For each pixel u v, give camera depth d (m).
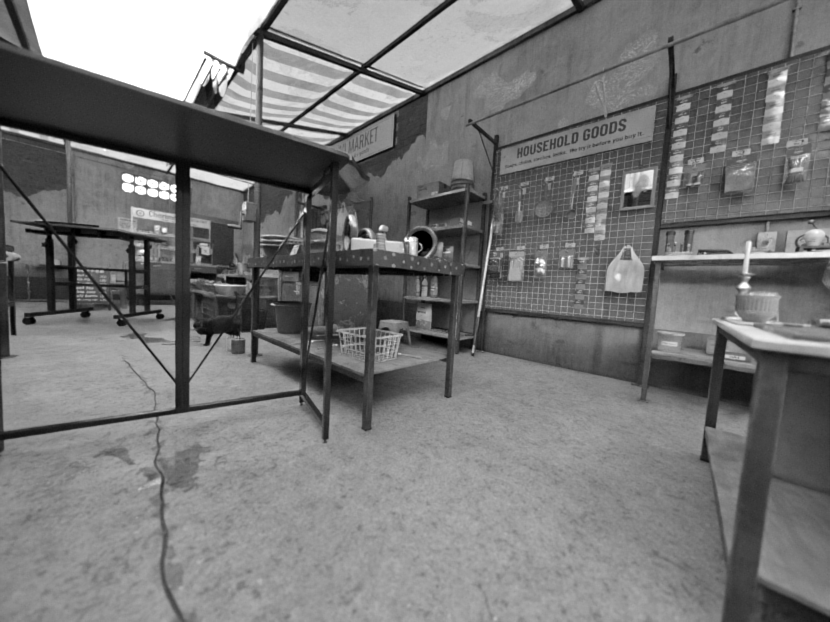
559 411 1.550
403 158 3.776
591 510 0.839
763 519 0.487
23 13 2.201
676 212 1.965
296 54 2.521
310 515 0.764
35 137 5.368
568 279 2.422
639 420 1.492
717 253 1.708
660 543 0.738
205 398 1.460
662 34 2.038
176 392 1.158
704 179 1.872
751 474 0.496
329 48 2.545
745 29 1.777
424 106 3.520
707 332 1.904
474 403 1.594
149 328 3.222
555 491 0.912
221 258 7.691
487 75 2.952
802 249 1.373
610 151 2.213
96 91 0.714
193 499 0.795
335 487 0.874
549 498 0.879
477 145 3.039
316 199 5.293
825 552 0.569
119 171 6.203
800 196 1.617
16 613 0.511
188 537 0.679
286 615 0.532
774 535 0.605
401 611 0.549
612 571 0.654
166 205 6.802
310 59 2.613
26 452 0.956
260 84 2.195
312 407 1.246
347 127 4.365
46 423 1.141
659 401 1.795
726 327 0.759
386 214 4.012
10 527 0.679
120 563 0.609
